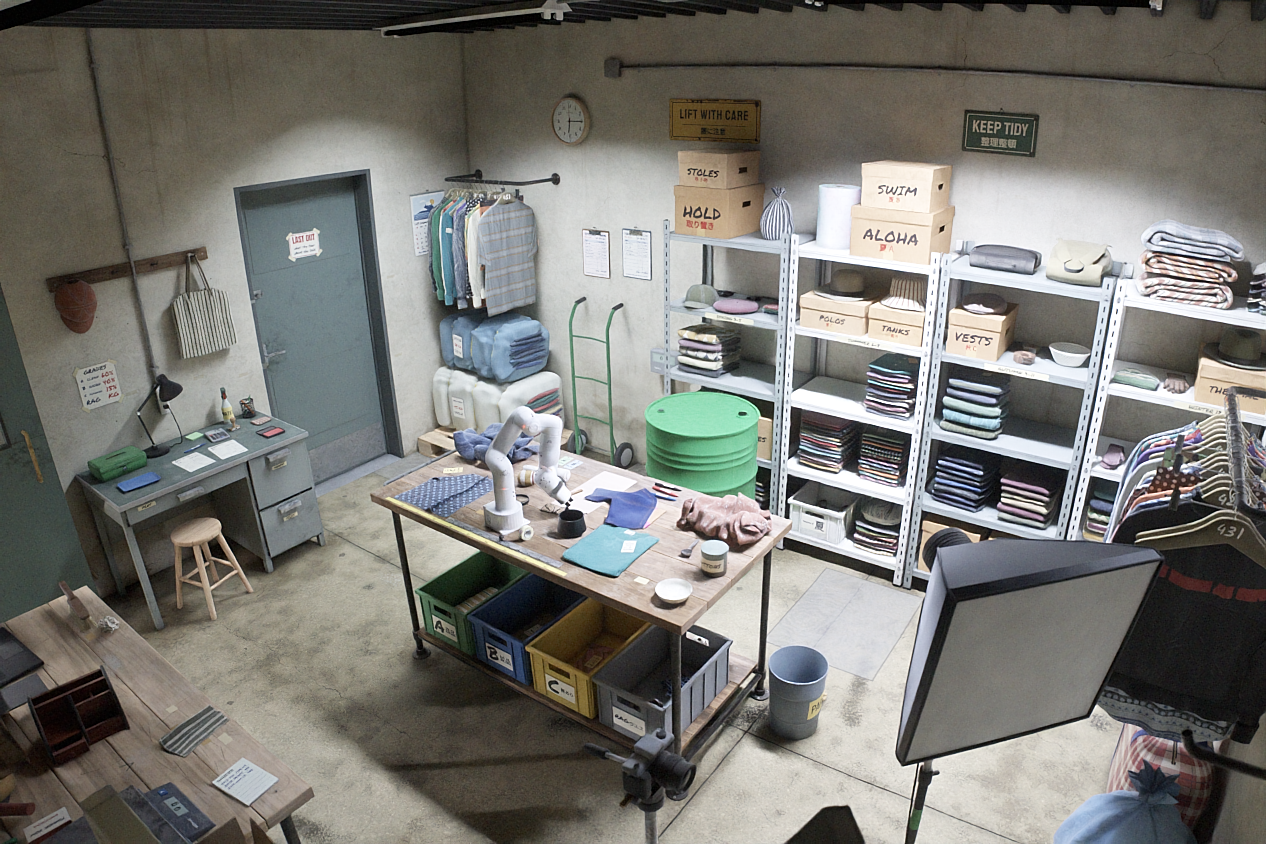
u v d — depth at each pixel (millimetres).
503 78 5148
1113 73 3280
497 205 4970
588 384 5594
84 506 3757
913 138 3871
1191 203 3276
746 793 2929
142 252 3776
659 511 3199
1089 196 3510
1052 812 2789
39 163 3273
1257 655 2004
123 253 3694
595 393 5585
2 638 2268
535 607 3676
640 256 4999
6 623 2363
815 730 3242
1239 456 1950
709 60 4324
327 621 3846
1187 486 2112
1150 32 3142
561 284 5439
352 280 5118
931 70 3692
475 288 5082
